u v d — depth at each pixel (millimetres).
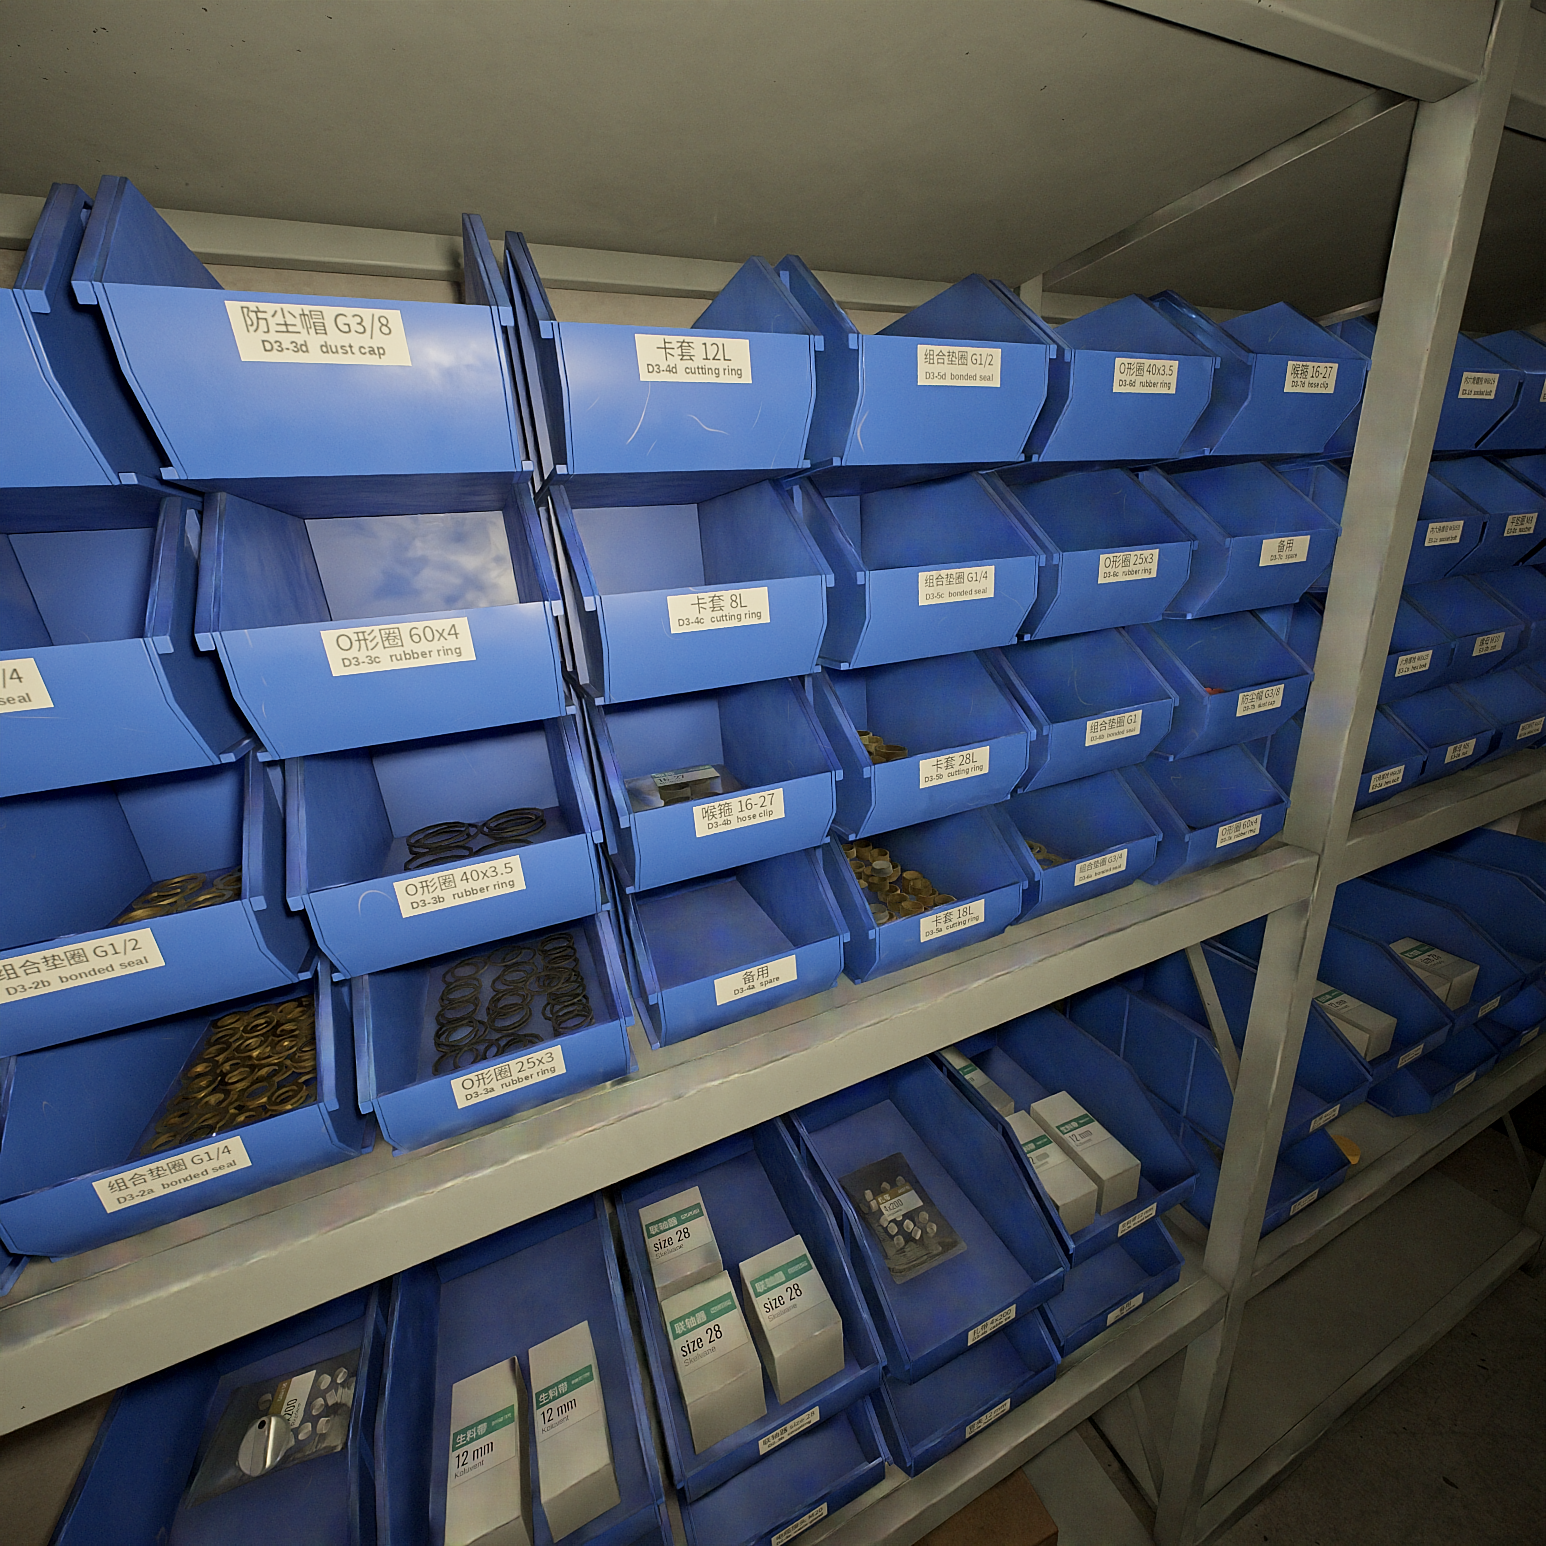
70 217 271
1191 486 661
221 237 566
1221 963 1064
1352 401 526
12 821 370
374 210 575
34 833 384
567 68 430
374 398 282
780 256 724
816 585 396
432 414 294
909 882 627
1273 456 566
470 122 474
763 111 487
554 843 359
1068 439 459
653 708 611
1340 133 576
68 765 291
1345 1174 950
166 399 257
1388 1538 1161
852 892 491
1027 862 545
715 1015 456
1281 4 389
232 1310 345
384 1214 364
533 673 336
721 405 351
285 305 259
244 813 339
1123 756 565
